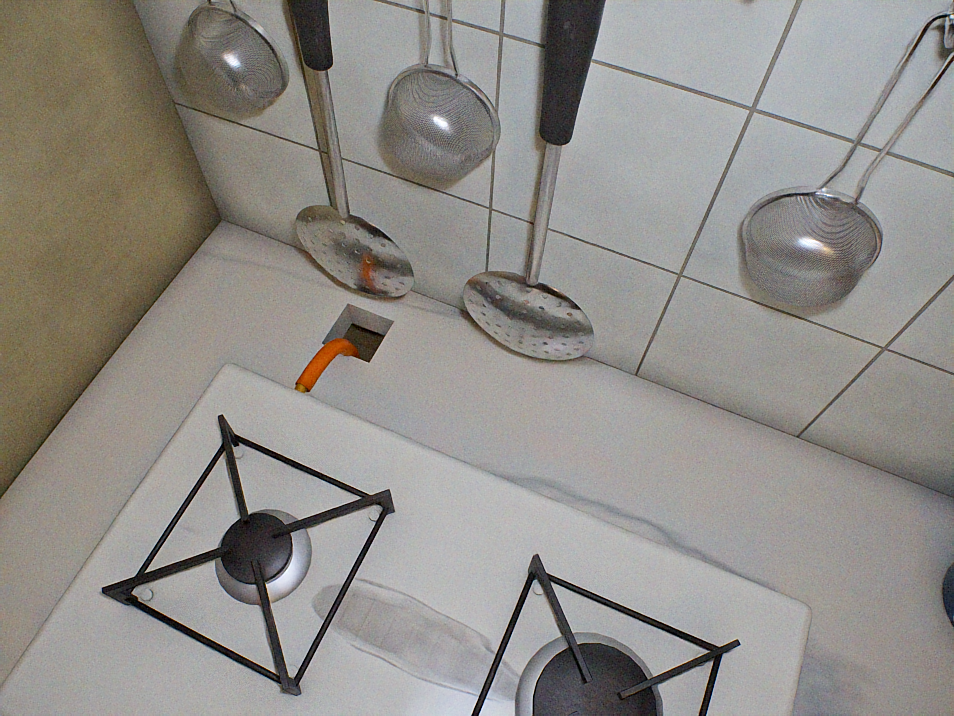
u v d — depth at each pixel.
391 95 0.420
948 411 0.505
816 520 0.575
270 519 0.477
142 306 0.660
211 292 0.679
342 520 0.501
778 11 0.333
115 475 0.583
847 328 0.483
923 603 0.541
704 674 0.453
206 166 0.655
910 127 0.350
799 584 0.548
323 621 0.466
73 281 0.566
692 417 0.621
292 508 0.505
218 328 0.658
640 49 0.381
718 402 0.619
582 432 0.611
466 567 0.486
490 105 0.397
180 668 0.448
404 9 0.423
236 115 0.575
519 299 0.499
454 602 0.474
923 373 0.485
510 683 0.449
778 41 0.345
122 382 0.627
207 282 0.685
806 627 0.469
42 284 0.536
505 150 0.484
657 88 0.396
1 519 0.561
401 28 0.436
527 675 0.448
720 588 0.481
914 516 0.577
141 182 0.597
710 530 0.569
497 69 0.431
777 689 0.448
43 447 0.594
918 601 0.542
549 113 0.360
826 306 0.475
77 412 0.611
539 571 0.447
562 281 0.574
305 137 0.561
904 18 0.311
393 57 0.458
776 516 0.576
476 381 0.635
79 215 0.546
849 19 0.322
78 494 0.574
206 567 0.482
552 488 0.585
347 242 0.530
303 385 0.579
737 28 0.349
